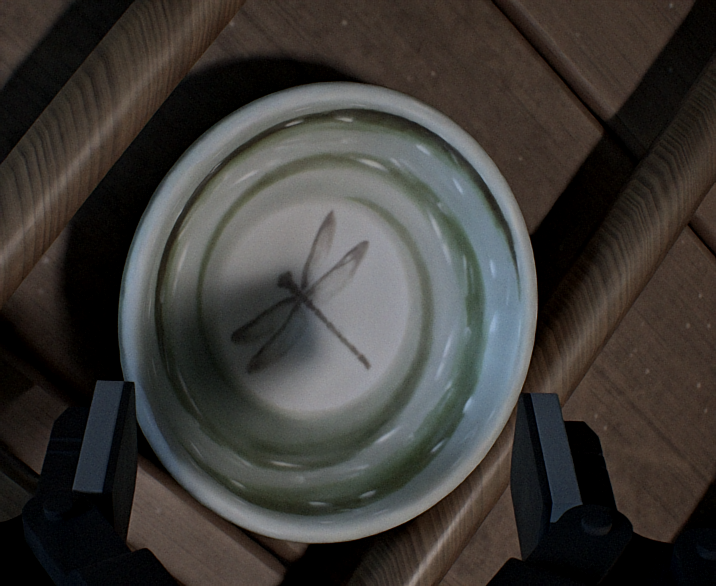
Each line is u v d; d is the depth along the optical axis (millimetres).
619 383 399
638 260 366
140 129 304
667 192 369
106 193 325
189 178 310
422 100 360
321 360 344
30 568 246
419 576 346
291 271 338
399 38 355
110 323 330
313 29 344
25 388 322
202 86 333
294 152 333
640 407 404
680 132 374
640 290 370
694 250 406
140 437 337
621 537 250
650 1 389
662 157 373
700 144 372
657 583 248
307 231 339
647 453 407
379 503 340
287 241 337
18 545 249
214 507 320
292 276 339
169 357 324
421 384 354
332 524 333
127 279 307
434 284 353
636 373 402
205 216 326
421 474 346
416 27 357
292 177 335
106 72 299
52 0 314
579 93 385
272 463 338
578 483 271
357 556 367
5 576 245
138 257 307
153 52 300
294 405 342
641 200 369
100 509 258
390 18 353
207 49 332
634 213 367
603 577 242
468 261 353
